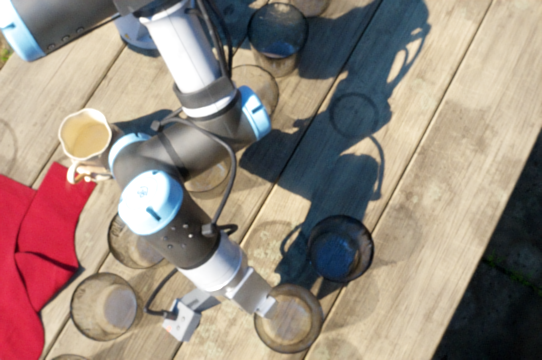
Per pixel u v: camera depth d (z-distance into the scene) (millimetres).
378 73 897
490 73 897
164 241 585
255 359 801
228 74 623
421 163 864
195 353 803
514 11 922
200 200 852
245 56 904
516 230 1627
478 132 875
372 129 876
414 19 918
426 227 842
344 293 821
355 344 805
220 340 807
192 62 602
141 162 636
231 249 646
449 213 847
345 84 893
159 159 643
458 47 907
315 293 822
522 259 1608
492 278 1597
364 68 899
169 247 589
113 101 887
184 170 654
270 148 870
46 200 849
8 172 862
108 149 783
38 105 887
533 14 921
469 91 890
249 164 864
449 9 922
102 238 839
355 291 822
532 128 876
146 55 904
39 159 867
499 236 1623
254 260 832
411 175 860
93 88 894
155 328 811
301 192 855
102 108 885
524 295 1586
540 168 1668
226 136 655
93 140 863
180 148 646
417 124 878
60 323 812
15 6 500
